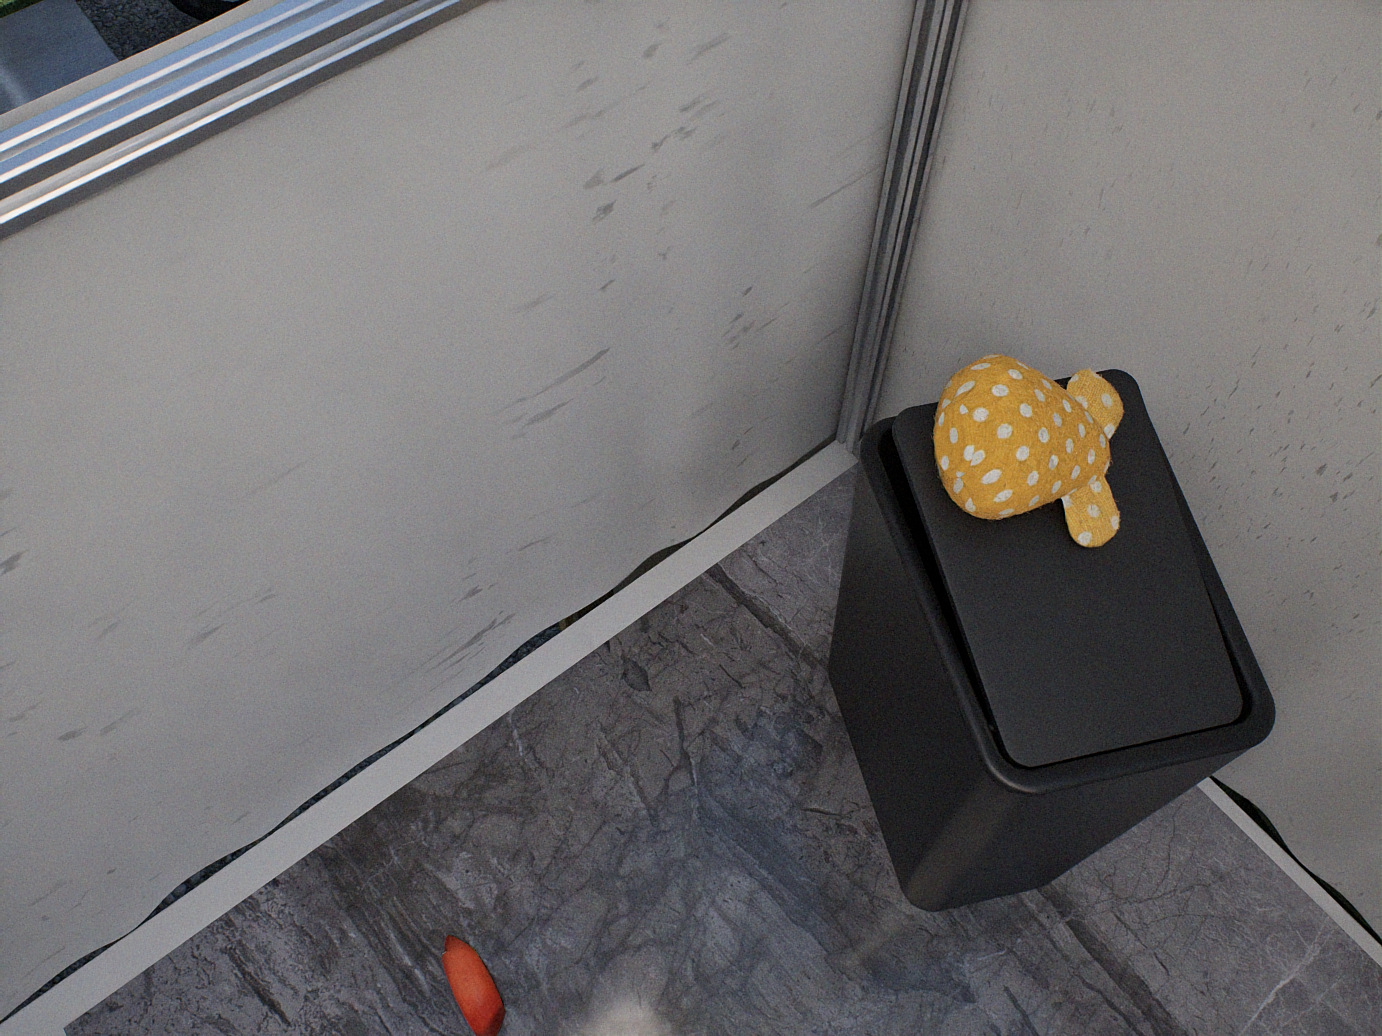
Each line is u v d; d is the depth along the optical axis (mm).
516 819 813
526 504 727
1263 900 781
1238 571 681
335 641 690
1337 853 755
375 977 763
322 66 376
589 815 814
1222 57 500
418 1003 755
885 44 613
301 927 779
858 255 767
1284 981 756
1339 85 463
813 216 694
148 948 776
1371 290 502
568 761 833
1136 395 571
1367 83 453
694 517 899
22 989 749
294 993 758
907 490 667
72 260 397
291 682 695
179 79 354
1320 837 761
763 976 760
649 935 774
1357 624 621
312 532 596
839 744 837
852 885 788
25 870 646
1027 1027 744
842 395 925
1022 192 649
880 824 801
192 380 470
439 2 389
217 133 369
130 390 454
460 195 495
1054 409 515
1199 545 555
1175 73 522
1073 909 779
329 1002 755
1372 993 752
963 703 518
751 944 770
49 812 631
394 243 491
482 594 774
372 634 711
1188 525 560
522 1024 748
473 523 702
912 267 773
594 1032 745
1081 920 776
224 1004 756
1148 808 594
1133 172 575
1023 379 512
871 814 812
